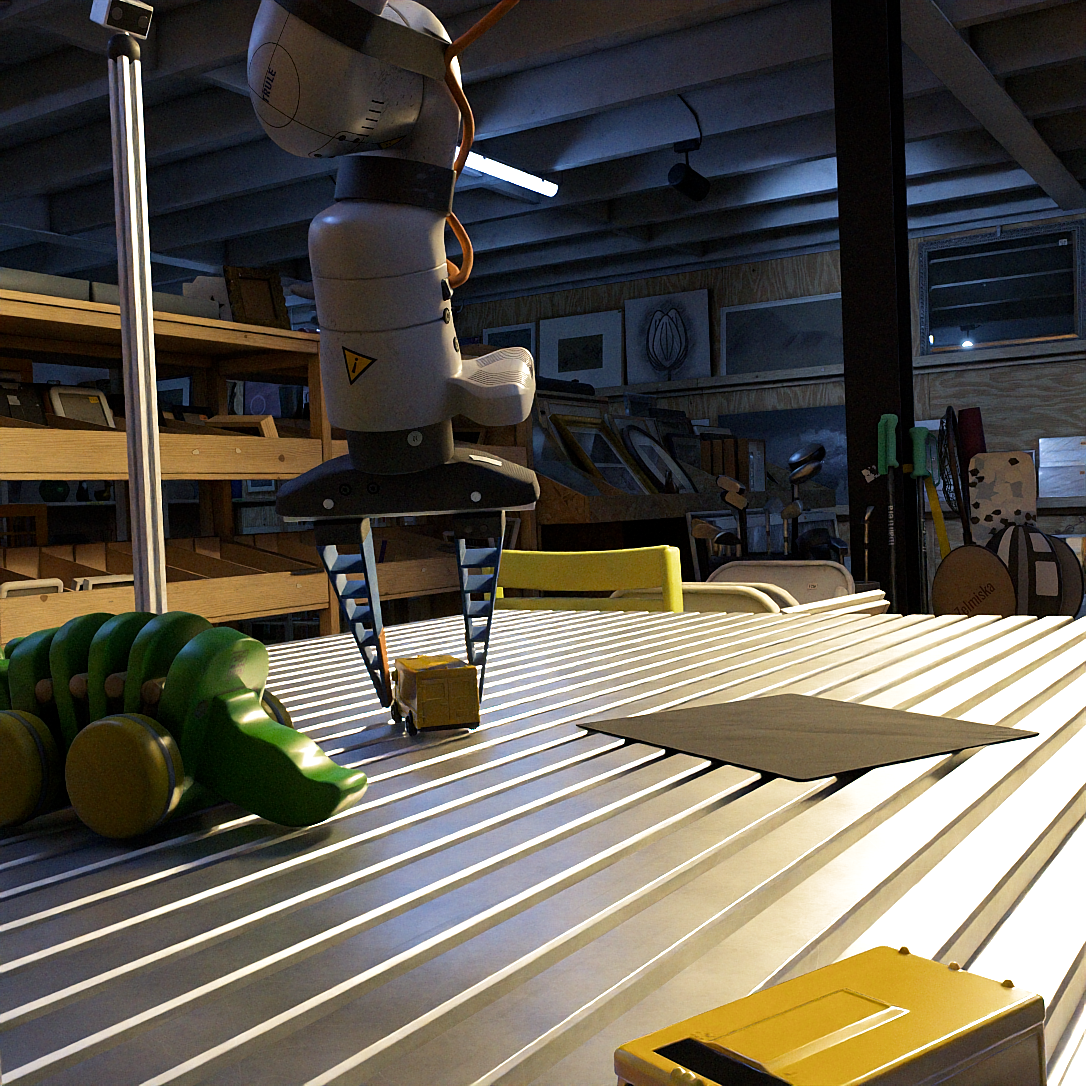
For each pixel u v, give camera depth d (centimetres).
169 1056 29.4
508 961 34.6
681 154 567.4
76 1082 28.2
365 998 32.4
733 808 50.8
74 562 290.2
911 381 343.0
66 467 258.1
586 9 389.8
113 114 107.2
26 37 419.8
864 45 332.8
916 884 39.9
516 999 31.9
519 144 543.4
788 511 335.0
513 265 757.1
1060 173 575.6
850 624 121.3
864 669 89.6
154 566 108.5
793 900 38.9
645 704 78.1
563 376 814.9
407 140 62.3
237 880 43.6
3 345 289.9
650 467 495.4
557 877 42.5
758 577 321.1
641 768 61.1
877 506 336.3
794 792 53.1
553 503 410.0
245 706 51.7
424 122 61.5
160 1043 30.1
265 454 307.2
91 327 266.4
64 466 257.7
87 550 308.4
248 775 50.4
